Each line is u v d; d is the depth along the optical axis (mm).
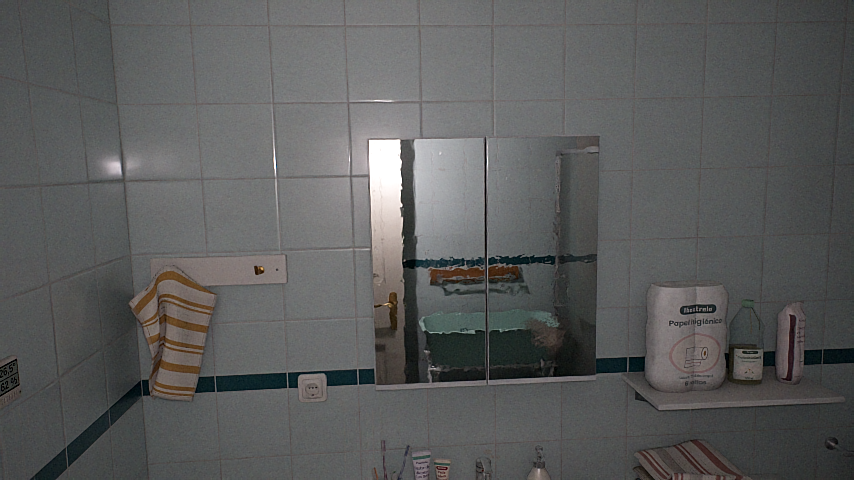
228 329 1681
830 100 1734
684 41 1680
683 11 1669
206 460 1724
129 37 1565
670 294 1592
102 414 1449
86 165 1406
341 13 1598
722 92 1706
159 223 1630
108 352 1489
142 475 1676
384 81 1629
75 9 1384
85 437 1367
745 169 1740
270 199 1645
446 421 1766
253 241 1656
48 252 1237
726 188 1743
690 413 1824
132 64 1574
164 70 1582
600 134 1694
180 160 1614
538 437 1795
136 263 1639
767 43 1699
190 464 1722
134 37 1566
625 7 1655
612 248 1739
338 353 1715
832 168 1760
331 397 1730
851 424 1869
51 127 1264
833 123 1743
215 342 1683
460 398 1761
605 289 1753
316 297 1690
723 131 1721
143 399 1688
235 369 1697
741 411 1836
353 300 1699
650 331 1638
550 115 1676
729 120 1718
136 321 1659
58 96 1296
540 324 1591
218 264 1637
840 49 1717
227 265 1639
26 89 1181
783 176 1752
